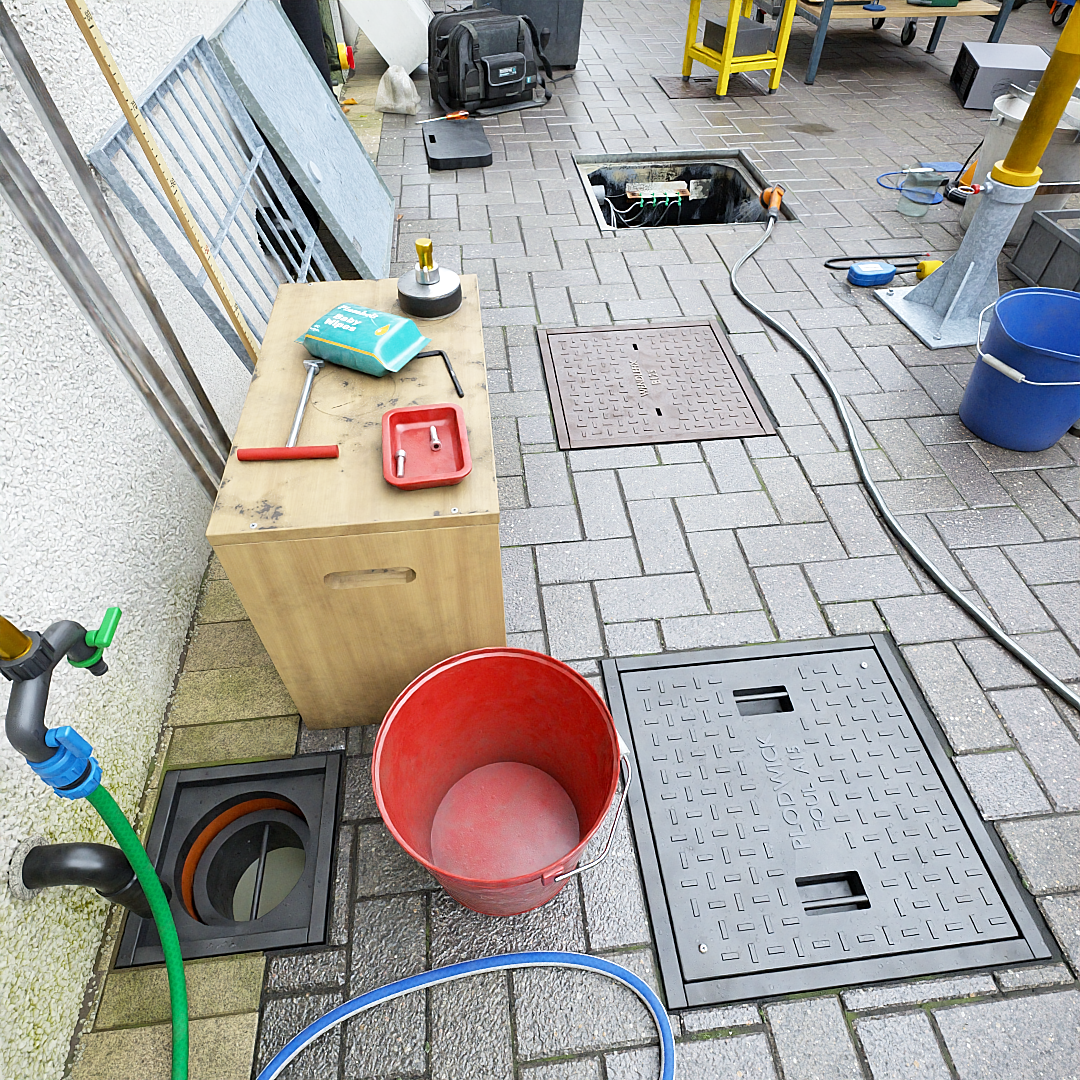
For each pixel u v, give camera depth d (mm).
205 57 1469
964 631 1219
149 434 1133
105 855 768
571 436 1580
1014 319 1559
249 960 875
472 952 884
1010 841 978
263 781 1054
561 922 907
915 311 1929
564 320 1916
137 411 1095
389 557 813
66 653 669
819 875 953
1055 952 891
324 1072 801
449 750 974
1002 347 1437
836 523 1395
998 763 1055
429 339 976
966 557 1335
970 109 3160
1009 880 944
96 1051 812
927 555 1341
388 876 944
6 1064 716
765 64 3193
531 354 1800
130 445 1064
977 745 1075
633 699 1129
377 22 3230
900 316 1915
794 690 1142
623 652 1188
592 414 1635
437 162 2620
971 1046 820
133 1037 821
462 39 2878
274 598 844
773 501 1440
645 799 1021
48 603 840
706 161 2805
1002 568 1317
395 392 931
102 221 937
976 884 942
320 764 1050
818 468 1506
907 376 1743
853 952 887
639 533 1375
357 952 883
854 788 1031
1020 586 1288
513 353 1803
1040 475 1500
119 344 830
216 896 1040
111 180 1025
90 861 755
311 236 1761
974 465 1515
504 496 1444
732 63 3160
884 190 2532
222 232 1296
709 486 1467
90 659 683
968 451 1546
